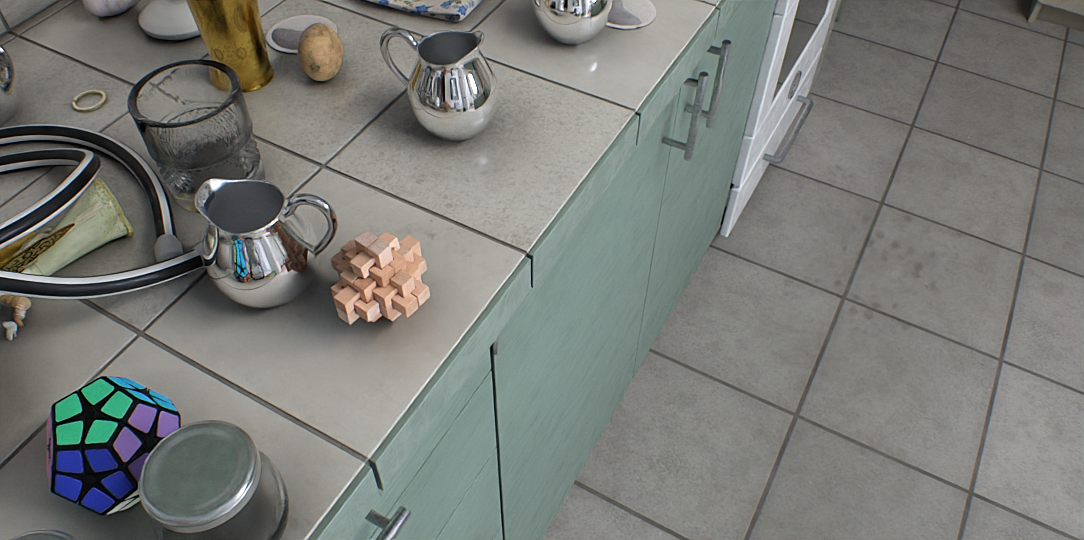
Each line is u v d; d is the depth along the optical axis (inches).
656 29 32.75
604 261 39.60
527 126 28.74
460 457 31.40
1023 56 92.91
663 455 59.45
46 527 18.98
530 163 27.47
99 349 22.35
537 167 27.35
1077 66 91.86
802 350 65.66
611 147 28.19
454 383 22.99
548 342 36.23
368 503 20.82
